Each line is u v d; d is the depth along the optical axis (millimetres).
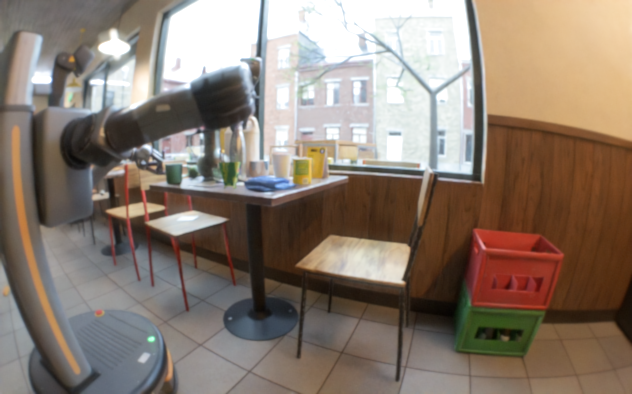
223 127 431
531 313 813
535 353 830
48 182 391
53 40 2105
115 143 419
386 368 955
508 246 1077
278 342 1136
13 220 300
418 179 1264
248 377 894
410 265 801
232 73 389
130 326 751
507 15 879
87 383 424
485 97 1049
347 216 1461
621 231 744
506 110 1008
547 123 908
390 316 1346
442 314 1300
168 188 962
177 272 1767
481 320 928
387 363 985
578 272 910
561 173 919
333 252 1079
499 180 1083
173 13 1995
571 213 914
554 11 730
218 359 976
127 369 548
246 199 786
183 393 745
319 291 1619
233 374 900
